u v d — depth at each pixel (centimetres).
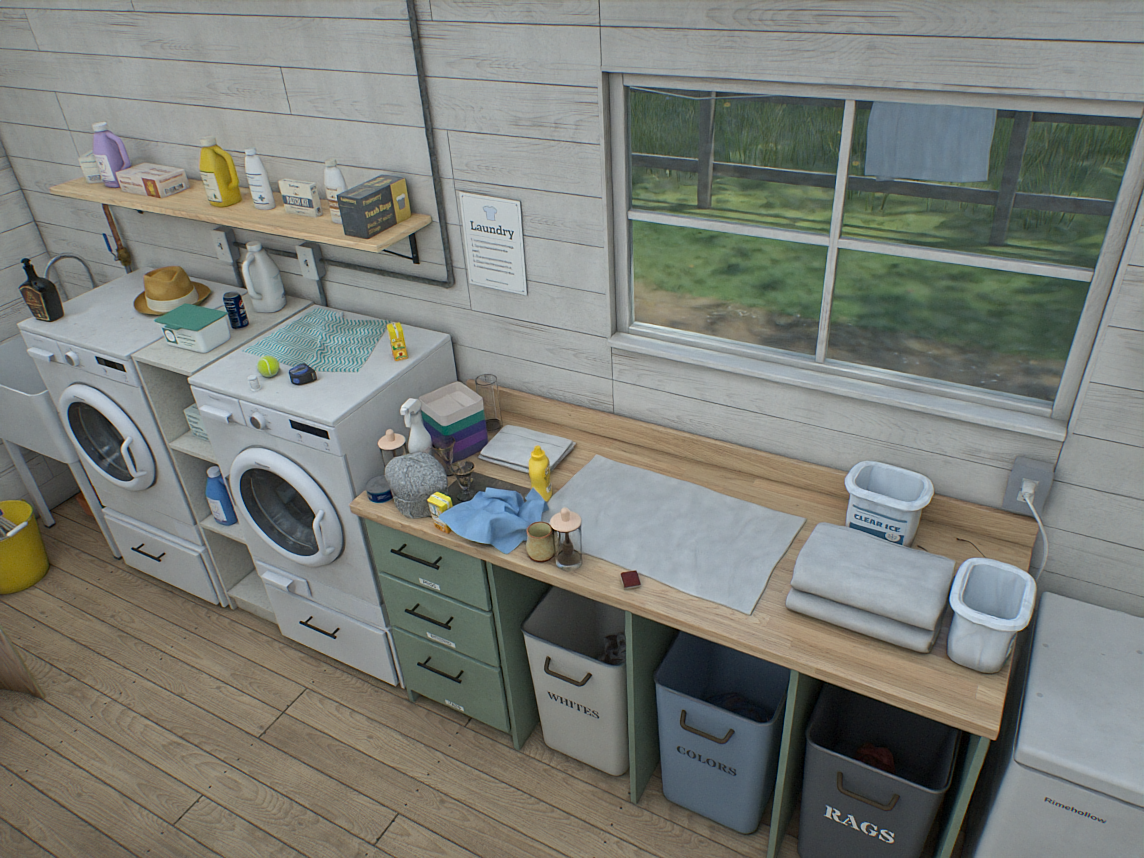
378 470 266.2
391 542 255.1
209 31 268.2
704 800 256.8
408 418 244.6
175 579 353.7
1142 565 210.7
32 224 373.9
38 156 348.1
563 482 254.3
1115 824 179.9
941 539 224.7
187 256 334.3
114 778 287.1
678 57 201.4
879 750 268.2
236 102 278.5
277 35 255.9
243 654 329.2
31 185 361.5
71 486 418.7
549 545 224.0
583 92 217.7
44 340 304.7
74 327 303.5
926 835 218.8
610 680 246.3
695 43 197.8
